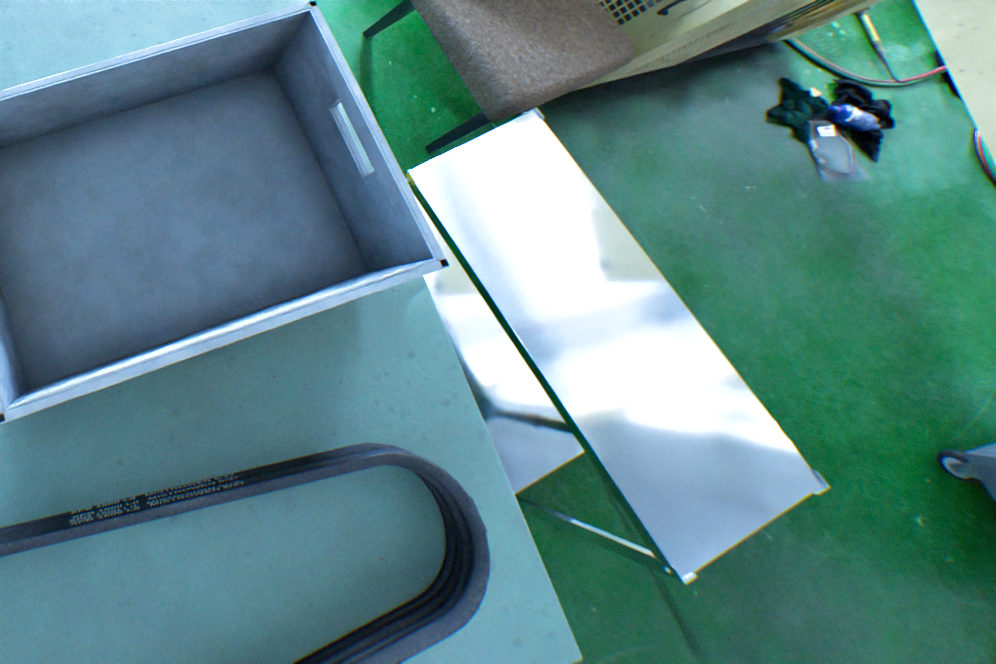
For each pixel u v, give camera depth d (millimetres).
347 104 665
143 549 652
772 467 1369
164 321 719
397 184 616
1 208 764
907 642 1846
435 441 689
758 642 1844
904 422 2051
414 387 708
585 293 1496
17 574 644
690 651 1836
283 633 628
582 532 1552
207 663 619
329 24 2557
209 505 619
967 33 1364
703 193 2317
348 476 677
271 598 638
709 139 2391
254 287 733
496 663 620
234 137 798
